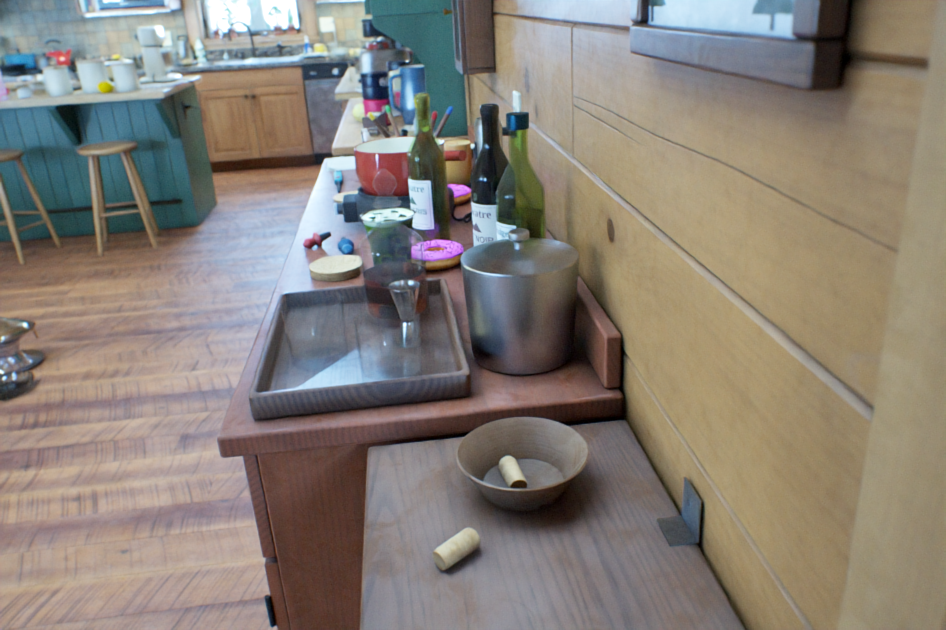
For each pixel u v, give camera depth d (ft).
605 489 2.671
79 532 7.098
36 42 22.271
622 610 2.148
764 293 1.803
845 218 1.441
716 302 2.091
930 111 1.108
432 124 5.937
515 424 2.853
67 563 6.703
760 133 1.748
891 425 1.271
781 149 1.659
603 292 3.327
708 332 2.168
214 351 10.704
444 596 2.235
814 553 1.677
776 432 1.805
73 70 21.142
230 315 11.929
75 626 6.004
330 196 6.549
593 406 3.100
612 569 2.302
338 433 3.011
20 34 22.149
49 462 8.248
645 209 2.640
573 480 2.559
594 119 3.212
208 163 18.321
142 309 12.372
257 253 14.866
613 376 3.115
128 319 12.001
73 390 9.812
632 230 2.811
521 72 4.916
